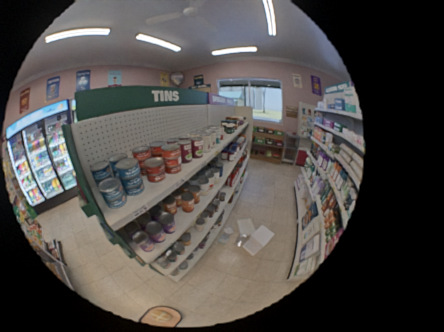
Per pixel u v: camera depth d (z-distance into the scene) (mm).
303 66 1351
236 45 1878
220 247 949
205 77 3611
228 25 1138
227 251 874
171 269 462
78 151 345
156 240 420
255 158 2920
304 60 1137
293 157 2385
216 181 872
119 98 465
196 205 685
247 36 1353
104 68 2135
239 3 467
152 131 668
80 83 1754
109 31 894
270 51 1640
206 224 847
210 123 1209
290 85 1957
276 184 1781
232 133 1139
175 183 460
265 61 2162
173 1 601
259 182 1976
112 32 1020
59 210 1100
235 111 1990
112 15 582
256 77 2576
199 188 693
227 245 955
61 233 674
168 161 497
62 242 533
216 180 869
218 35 1566
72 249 545
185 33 1564
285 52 1341
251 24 904
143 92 562
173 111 774
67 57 957
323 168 672
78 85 1728
